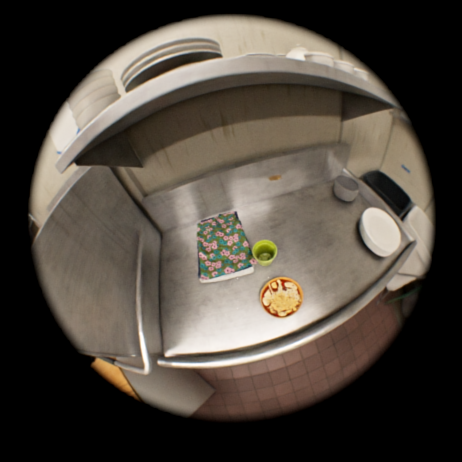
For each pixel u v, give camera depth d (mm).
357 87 150
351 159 762
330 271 456
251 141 586
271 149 634
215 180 640
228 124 509
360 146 682
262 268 545
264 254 584
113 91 170
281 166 659
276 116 511
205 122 482
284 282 448
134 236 520
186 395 405
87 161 216
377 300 755
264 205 771
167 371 566
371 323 641
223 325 422
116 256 378
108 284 296
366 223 475
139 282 409
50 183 330
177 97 252
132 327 300
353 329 700
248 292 492
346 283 401
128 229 492
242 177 661
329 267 468
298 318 381
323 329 281
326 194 725
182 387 474
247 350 336
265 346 326
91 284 232
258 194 762
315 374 546
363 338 585
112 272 333
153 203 638
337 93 410
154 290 520
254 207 777
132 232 514
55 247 148
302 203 721
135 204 598
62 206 190
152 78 170
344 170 745
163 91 145
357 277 396
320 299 401
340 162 705
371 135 610
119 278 354
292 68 142
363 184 617
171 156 550
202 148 563
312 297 416
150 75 155
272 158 617
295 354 751
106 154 295
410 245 296
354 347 571
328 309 366
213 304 484
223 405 474
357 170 858
